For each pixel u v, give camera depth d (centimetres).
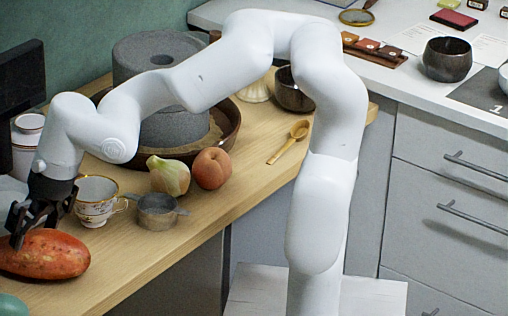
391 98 288.6
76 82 287.3
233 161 266.3
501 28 315.7
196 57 207.8
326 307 231.4
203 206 251.7
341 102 206.2
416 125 290.5
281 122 281.0
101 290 227.5
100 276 230.8
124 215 247.3
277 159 268.1
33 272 225.2
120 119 212.3
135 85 218.1
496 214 288.5
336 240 214.7
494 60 300.6
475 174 287.1
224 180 254.6
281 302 249.8
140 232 243.0
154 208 249.3
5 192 246.9
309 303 230.3
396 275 313.0
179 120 261.5
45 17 271.6
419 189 297.8
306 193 210.3
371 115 289.2
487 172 279.6
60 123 210.5
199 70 206.4
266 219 272.9
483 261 296.2
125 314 293.1
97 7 284.4
